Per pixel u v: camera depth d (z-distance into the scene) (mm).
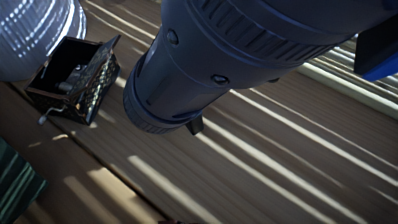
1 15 305
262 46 54
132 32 404
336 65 314
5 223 249
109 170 294
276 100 329
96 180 286
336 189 270
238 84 71
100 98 333
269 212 262
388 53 57
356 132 302
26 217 270
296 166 284
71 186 284
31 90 302
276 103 327
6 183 235
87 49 348
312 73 334
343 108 319
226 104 329
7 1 300
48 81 331
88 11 435
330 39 51
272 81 73
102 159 299
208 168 288
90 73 288
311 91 333
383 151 289
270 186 275
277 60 57
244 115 320
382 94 303
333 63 315
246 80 66
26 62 349
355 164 283
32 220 268
